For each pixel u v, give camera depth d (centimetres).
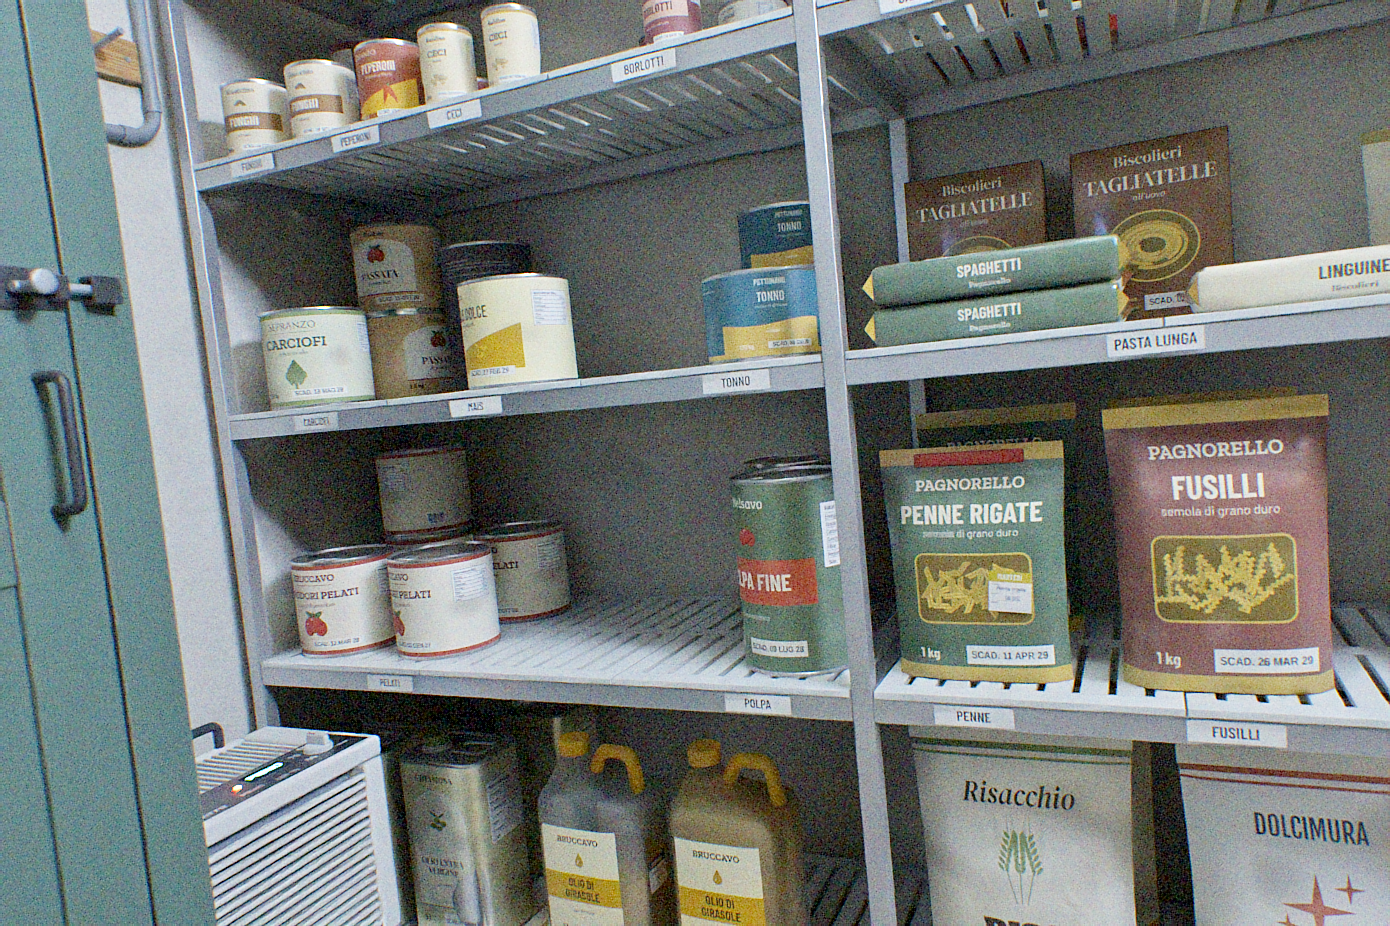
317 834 128.1
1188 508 97.9
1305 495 94.7
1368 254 88.8
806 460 141.8
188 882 97.3
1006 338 99.4
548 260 174.8
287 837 123.9
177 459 146.6
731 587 166.7
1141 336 94.0
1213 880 104.7
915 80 144.6
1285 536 94.9
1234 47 124.5
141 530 94.6
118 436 93.1
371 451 183.0
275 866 122.1
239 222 159.0
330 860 133.3
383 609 152.6
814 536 116.2
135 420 94.7
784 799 129.0
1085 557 142.0
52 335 88.1
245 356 158.6
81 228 91.0
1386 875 97.8
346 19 176.2
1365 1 118.5
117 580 92.2
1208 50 125.8
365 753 136.0
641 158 161.1
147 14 146.5
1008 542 106.0
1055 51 136.3
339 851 131.3
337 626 148.8
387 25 180.0
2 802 83.0
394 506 167.5
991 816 113.3
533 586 160.4
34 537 85.7
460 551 147.6
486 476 186.0
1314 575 95.1
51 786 86.0
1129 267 124.0
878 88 129.1
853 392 153.8
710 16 156.9
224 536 153.2
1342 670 103.0
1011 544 105.9
